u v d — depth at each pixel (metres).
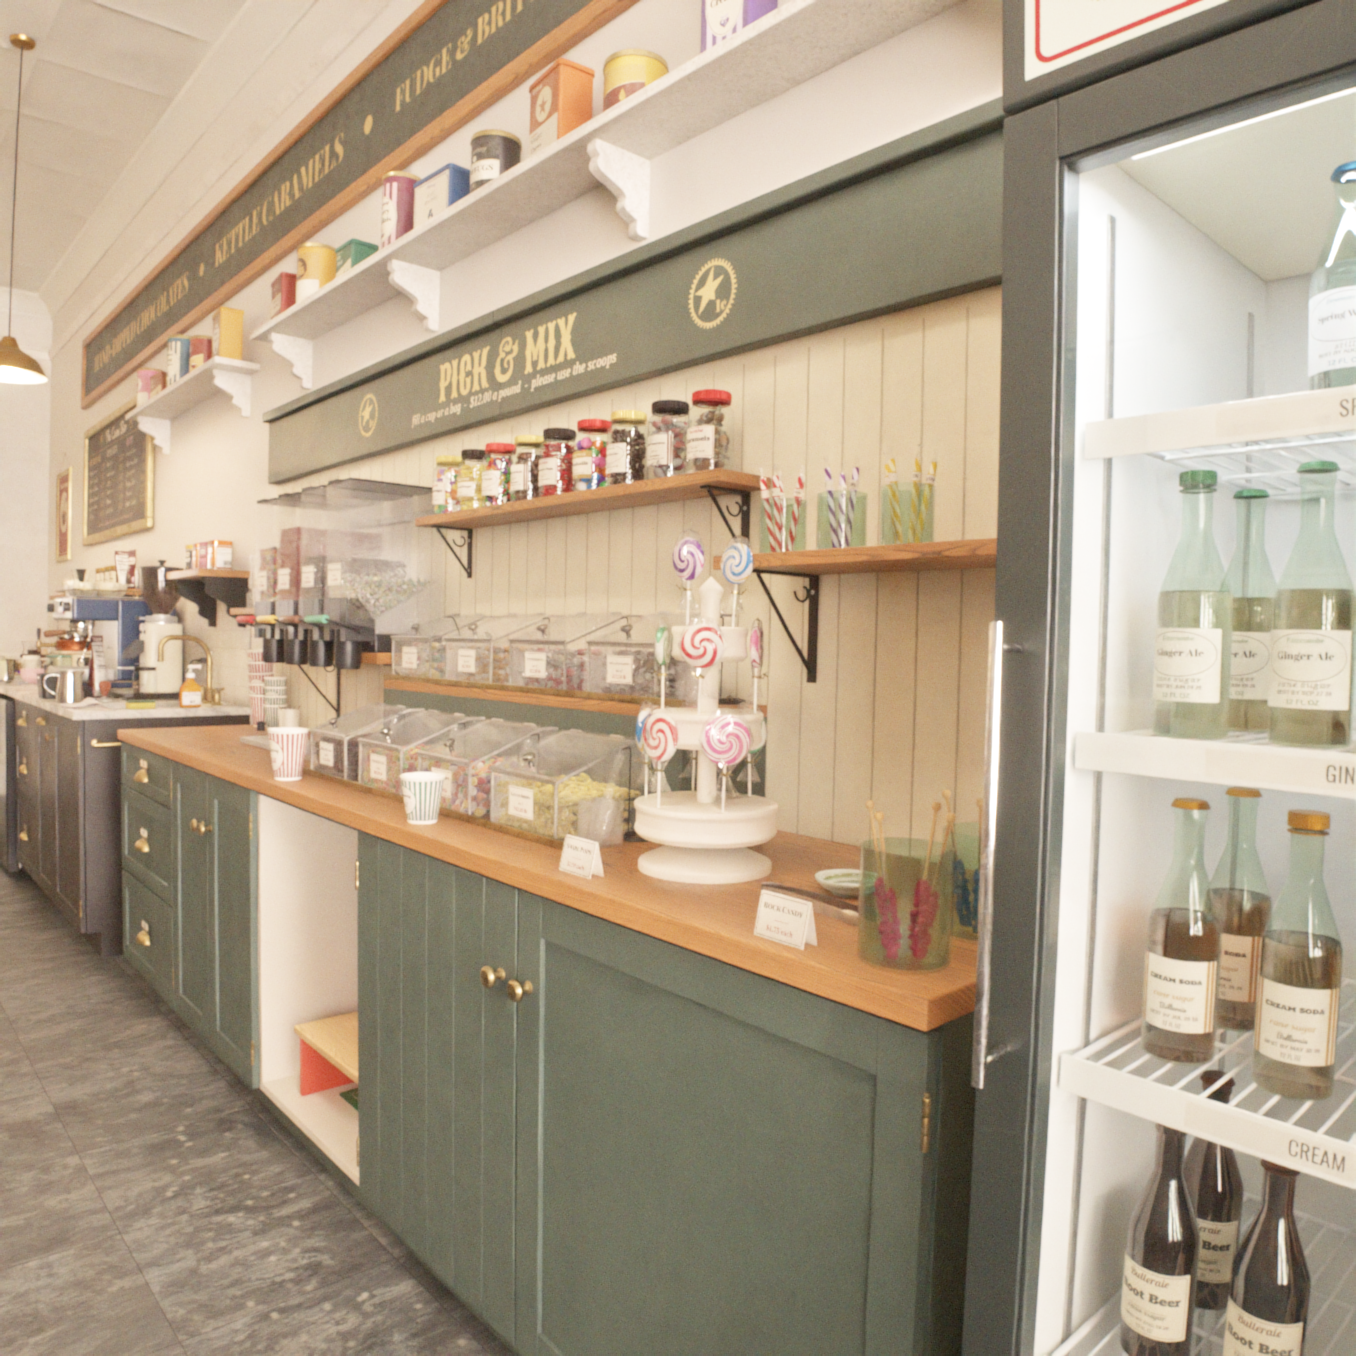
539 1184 1.477
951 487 1.551
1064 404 0.816
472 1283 1.626
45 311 7.170
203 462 4.429
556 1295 1.459
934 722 1.577
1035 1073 0.823
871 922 1.228
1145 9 0.736
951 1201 1.005
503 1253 1.552
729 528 1.848
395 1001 1.817
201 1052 2.851
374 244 2.996
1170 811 1.018
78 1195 2.081
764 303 1.793
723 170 1.962
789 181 1.833
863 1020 1.027
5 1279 1.783
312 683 3.192
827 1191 1.073
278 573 2.897
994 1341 0.844
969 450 1.527
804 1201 1.097
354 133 3.205
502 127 2.568
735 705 1.809
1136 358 0.928
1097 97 0.771
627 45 2.184
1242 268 1.107
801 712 1.783
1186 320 1.004
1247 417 0.754
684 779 1.713
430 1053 1.720
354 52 3.258
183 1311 1.731
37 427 7.207
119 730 3.319
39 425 7.215
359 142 3.176
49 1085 2.591
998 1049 0.830
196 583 4.200
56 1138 2.317
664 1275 1.275
